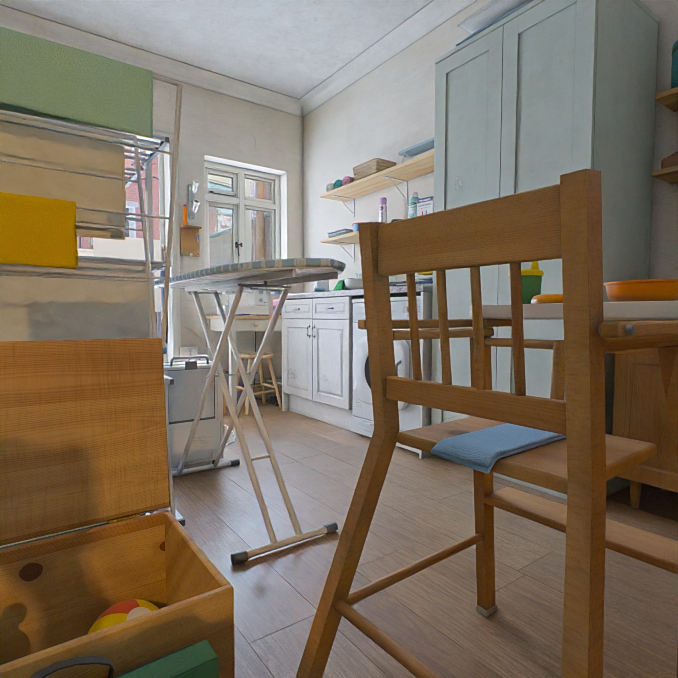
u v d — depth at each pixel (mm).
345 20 3094
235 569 1360
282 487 1598
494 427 805
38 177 1435
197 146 3799
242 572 1344
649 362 1685
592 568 516
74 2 2919
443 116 2274
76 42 3255
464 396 667
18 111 918
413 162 2873
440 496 1913
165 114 3642
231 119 3957
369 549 1477
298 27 3170
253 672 966
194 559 837
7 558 837
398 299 2537
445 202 2291
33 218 1000
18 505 865
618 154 1834
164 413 1026
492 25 2031
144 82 1032
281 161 4252
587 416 523
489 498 1048
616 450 701
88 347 947
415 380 743
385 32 3225
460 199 2216
